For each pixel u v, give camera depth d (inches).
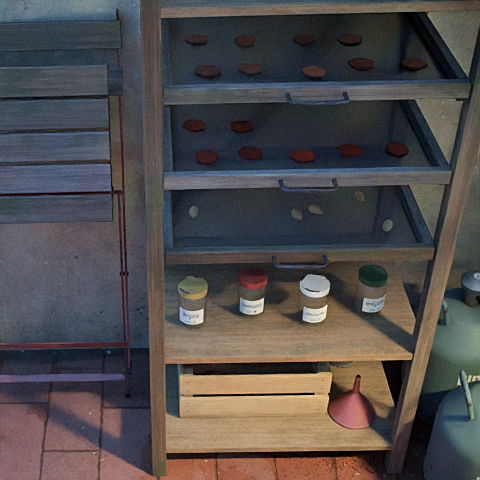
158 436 81.46
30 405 92.80
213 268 85.08
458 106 80.25
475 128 61.54
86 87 74.24
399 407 79.61
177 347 76.61
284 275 83.90
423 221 71.00
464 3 56.22
